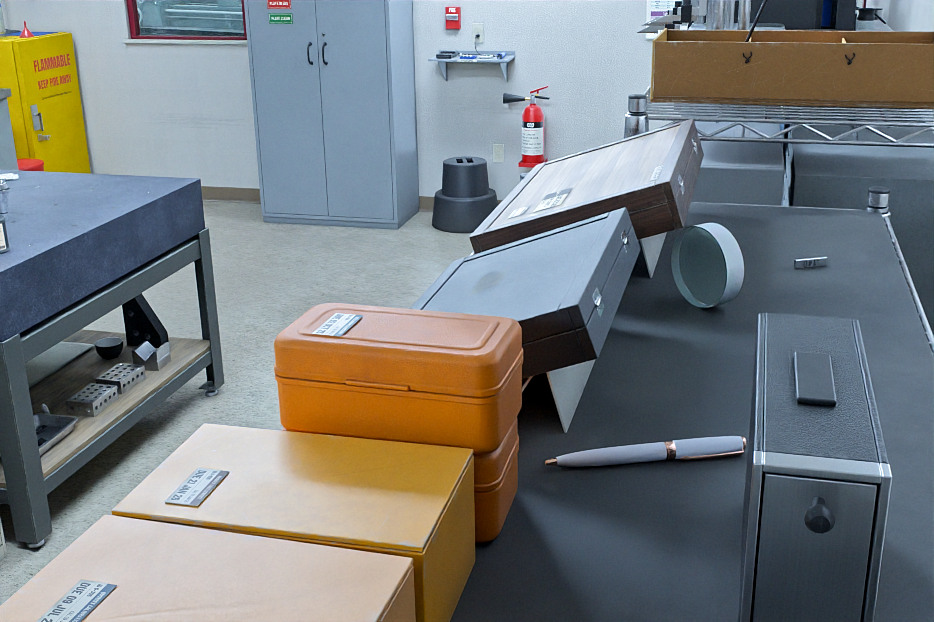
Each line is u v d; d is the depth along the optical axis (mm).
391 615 469
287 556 497
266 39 6468
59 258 3311
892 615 562
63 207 3735
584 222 969
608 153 1290
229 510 535
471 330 629
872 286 1055
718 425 774
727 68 1537
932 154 1680
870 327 951
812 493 456
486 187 6614
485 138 6802
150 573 486
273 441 605
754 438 481
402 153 6641
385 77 6359
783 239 1212
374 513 529
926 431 760
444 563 543
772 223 1275
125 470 3790
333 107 6503
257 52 6510
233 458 586
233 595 469
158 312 5324
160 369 4066
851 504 454
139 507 539
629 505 672
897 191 1541
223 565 491
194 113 7254
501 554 623
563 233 966
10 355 3107
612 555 620
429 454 587
